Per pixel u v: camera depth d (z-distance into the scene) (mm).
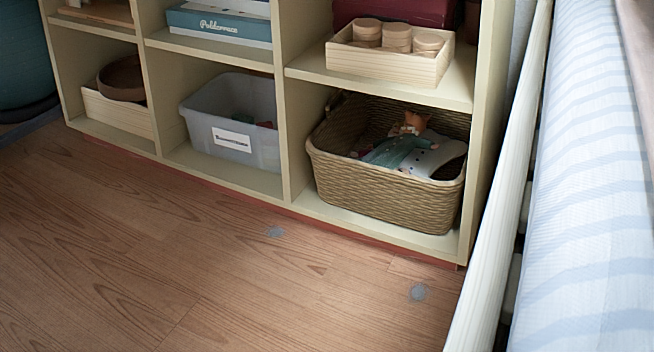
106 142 1234
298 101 911
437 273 836
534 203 231
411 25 891
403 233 846
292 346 712
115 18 1082
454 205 811
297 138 925
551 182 222
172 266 870
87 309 774
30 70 1275
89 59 1280
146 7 997
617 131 218
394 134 1056
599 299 141
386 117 1143
